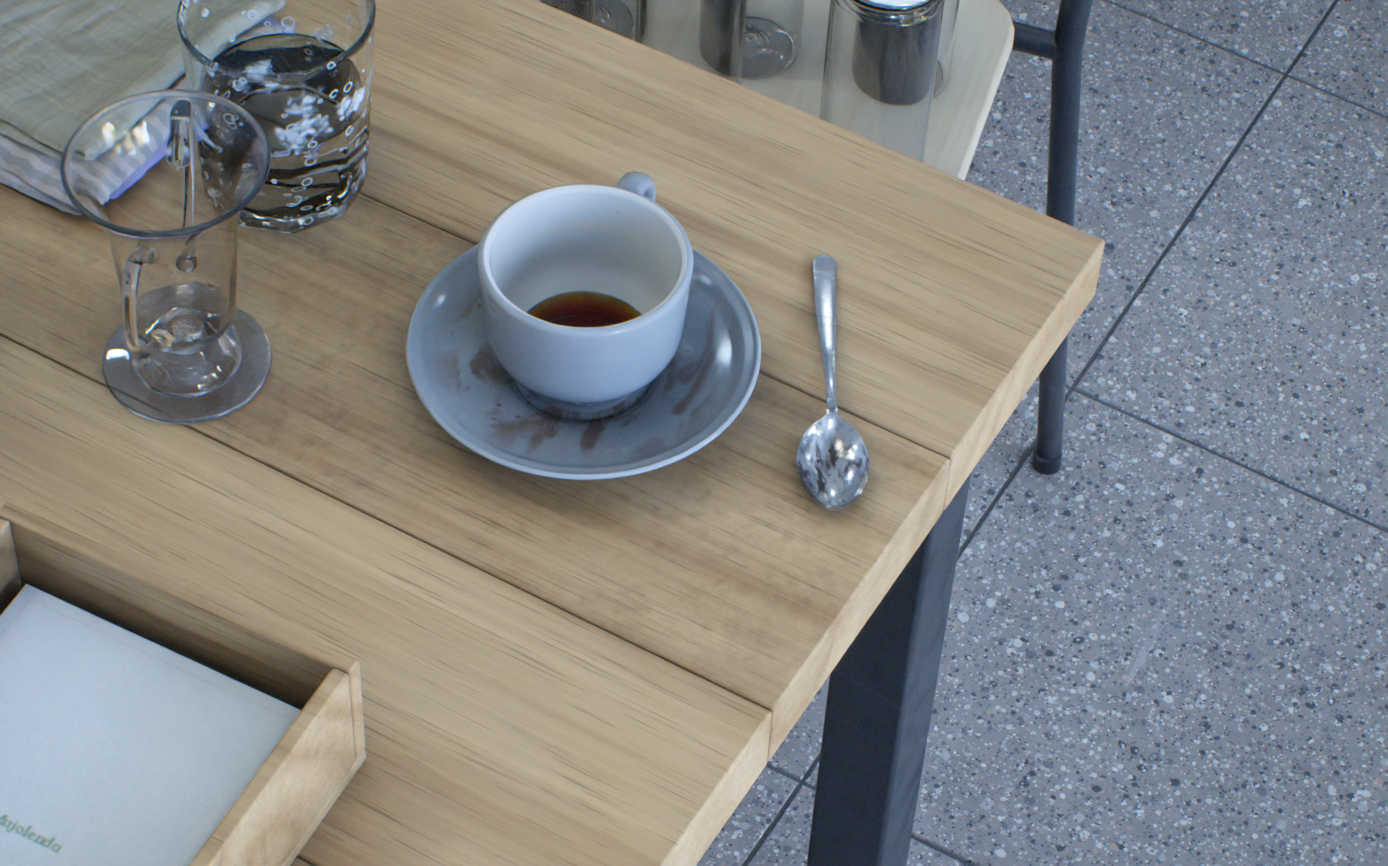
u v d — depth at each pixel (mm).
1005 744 2054
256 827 1034
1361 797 2043
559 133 1309
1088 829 2016
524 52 1339
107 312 1232
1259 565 2160
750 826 2003
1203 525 2179
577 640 1145
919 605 1402
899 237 1282
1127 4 2516
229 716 1075
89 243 1255
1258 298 2319
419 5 1354
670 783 1109
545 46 1342
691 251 1177
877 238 1281
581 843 1091
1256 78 2471
